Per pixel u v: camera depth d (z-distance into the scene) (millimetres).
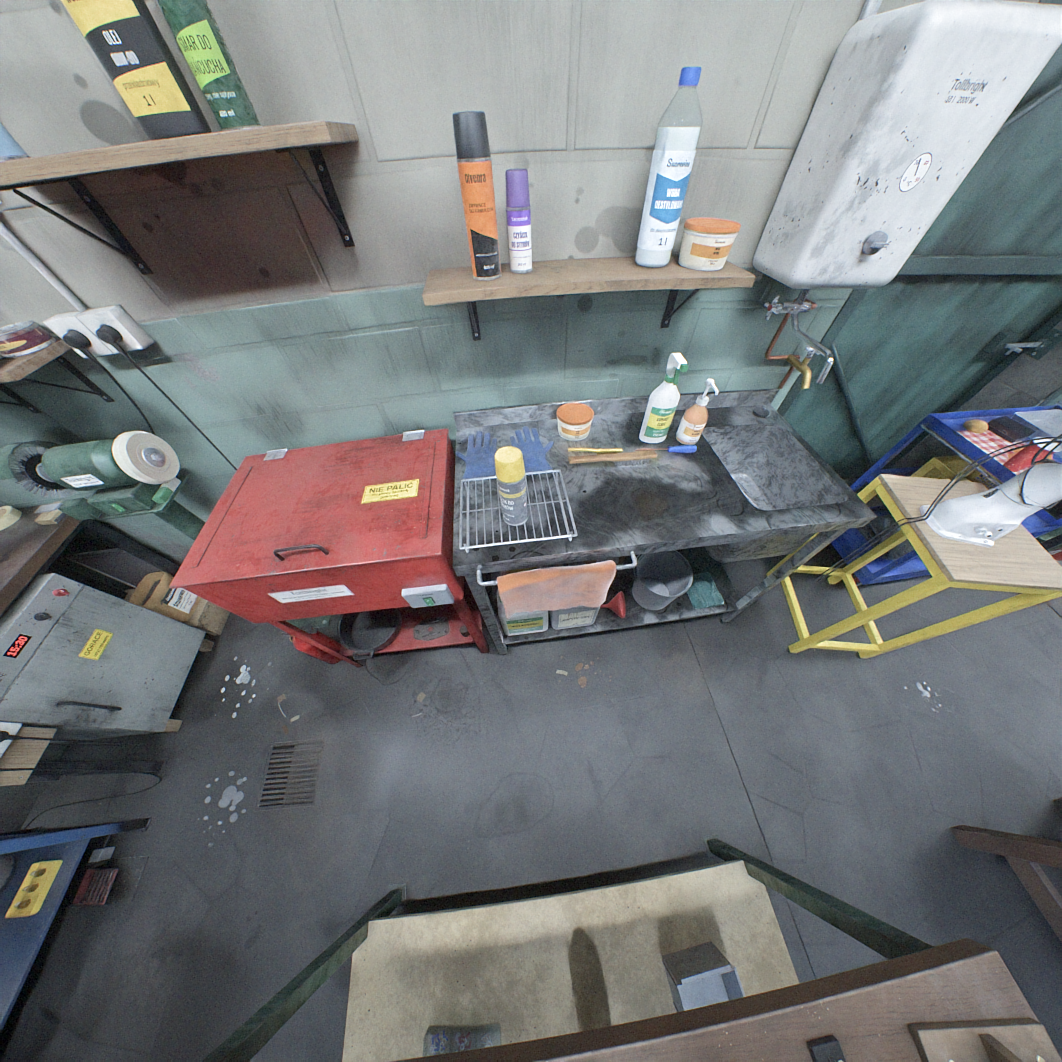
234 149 416
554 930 818
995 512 832
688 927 810
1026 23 387
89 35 355
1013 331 1265
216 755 1289
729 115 558
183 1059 823
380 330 809
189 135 434
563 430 1006
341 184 577
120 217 560
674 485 906
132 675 1166
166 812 1172
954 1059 337
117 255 602
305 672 1491
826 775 1196
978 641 1467
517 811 1177
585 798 1194
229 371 828
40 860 939
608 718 1356
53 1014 866
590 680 1449
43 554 963
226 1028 859
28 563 926
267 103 484
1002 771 1164
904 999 375
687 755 1263
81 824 1145
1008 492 809
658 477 925
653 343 926
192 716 1379
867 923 526
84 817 1158
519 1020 724
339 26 436
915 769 1187
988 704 1305
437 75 486
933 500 994
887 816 1109
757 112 557
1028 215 929
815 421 1600
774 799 1162
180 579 733
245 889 1045
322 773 1253
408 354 870
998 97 441
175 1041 842
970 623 1030
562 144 571
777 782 1193
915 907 966
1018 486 789
